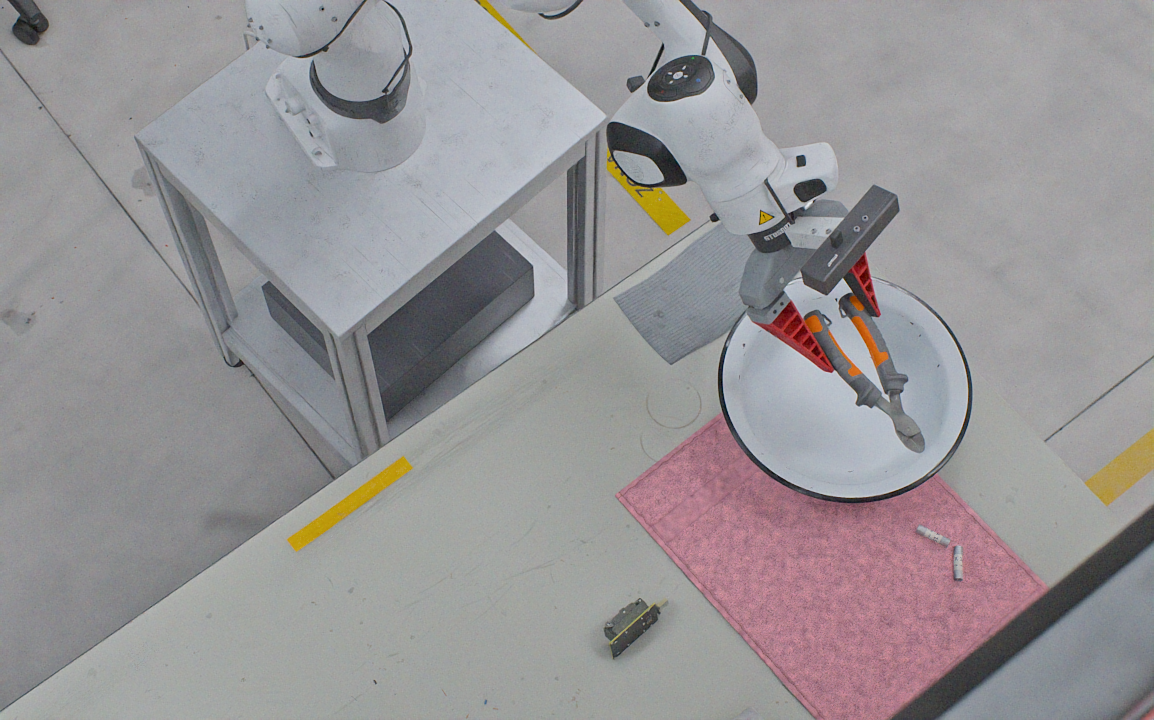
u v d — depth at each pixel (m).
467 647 2.024
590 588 2.052
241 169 2.439
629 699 1.998
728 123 1.837
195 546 2.923
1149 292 3.106
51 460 2.987
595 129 2.469
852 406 2.137
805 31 3.335
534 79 2.497
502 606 2.044
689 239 2.239
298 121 2.460
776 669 2.008
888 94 3.277
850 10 3.354
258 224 2.404
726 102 1.833
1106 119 3.252
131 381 3.046
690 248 2.232
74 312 3.101
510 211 2.455
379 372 2.773
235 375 3.050
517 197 2.441
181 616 2.041
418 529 2.083
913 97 3.274
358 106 2.320
